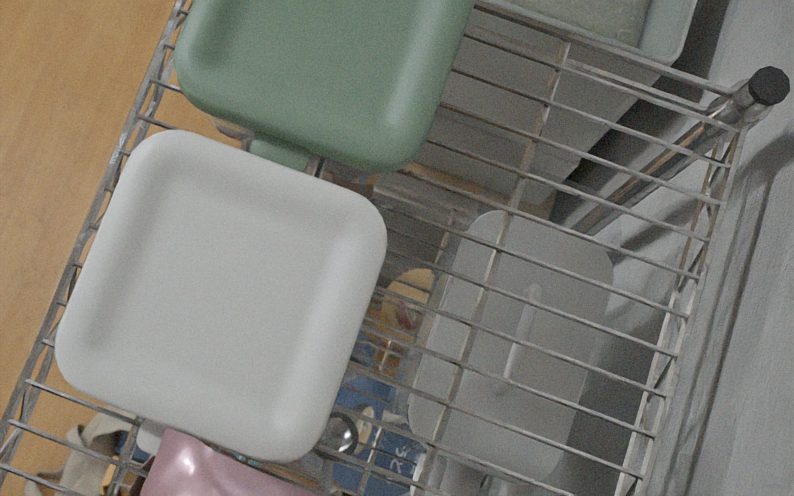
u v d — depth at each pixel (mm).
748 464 423
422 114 415
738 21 666
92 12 1997
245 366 397
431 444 449
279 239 408
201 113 1956
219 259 406
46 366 481
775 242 477
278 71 423
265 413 393
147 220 408
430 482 696
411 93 417
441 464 699
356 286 400
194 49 420
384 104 420
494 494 907
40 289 1880
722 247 546
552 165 905
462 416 547
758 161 537
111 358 396
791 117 513
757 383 442
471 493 560
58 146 1938
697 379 514
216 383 395
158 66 486
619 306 711
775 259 470
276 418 393
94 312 397
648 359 605
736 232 533
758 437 423
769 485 398
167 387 391
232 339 399
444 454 542
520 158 918
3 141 1939
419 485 445
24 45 1981
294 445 387
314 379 392
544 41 690
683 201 647
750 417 437
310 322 401
